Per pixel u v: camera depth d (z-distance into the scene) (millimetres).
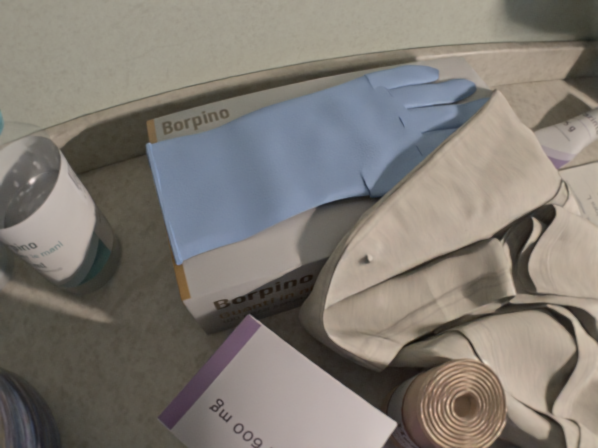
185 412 144
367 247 201
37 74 228
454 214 214
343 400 149
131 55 248
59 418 215
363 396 235
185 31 248
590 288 245
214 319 227
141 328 249
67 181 191
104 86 261
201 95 284
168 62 265
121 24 225
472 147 229
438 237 216
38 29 201
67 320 248
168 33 244
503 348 218
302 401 148
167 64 266
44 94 244
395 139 233
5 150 193
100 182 303
